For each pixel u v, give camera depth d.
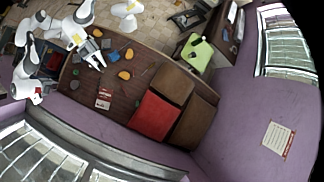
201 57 1.051
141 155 0.777
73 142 0.604
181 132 1.107
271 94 0.523
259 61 0.707
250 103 0.766
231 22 0.873
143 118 1.016
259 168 0.454
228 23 0.901
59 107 0.725
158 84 0.983
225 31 0.898
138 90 1.072
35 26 0.252
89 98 1.027
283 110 0.372
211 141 1.112
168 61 1.032
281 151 0.310
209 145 1.113
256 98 0.701
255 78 0.742
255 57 0.744
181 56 1.032
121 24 0.796
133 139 0.967
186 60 1.036
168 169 0.743
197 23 1.289
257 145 0.562
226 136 0.940
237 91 0.980
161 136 1.106
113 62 0.971
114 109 1.090
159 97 1.054
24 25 0.148
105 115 1.093
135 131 1.177
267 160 0.413
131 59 0.986
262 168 0.427
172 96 1.042
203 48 1.024
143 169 0.714
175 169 0.754
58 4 0.865
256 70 0.729
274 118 0.460
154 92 1.097
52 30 0.476
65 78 0.933
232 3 0.718
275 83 0.476
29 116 0.502
